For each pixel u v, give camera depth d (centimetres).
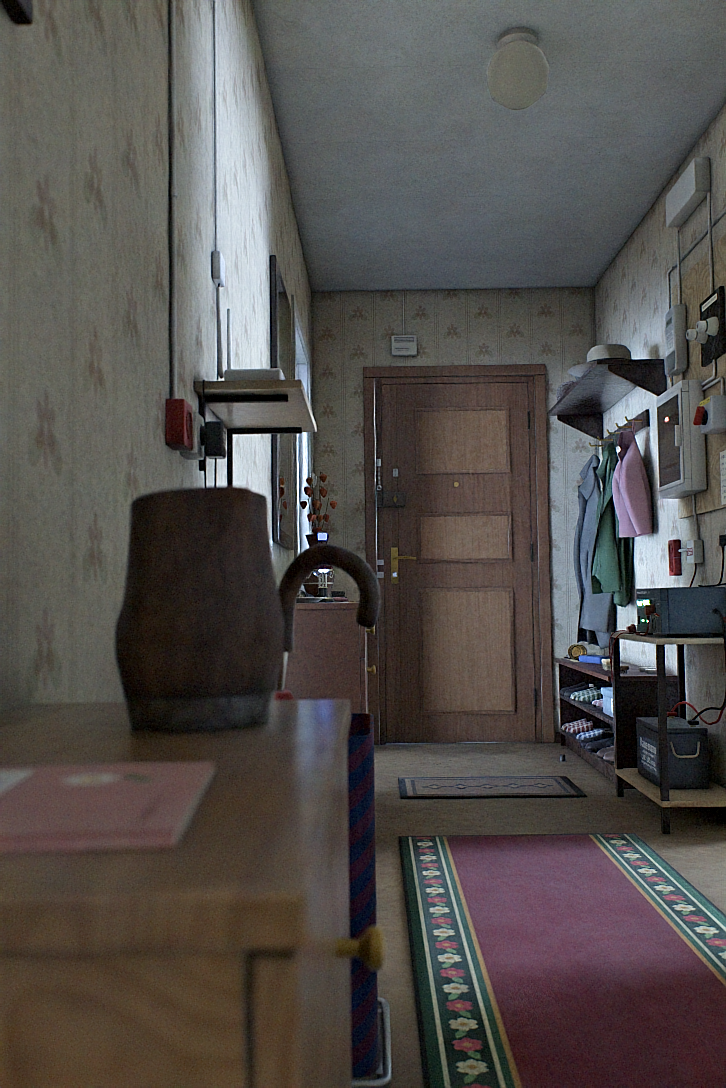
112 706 89.2
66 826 39.7
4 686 86.6
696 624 342.5
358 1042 144.6
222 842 38.8
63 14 106.4
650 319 444.6
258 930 32.2
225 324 222.8
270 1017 32.5
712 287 358.0
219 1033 32.4
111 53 126.2
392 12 291.7
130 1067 32.4
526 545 547.5
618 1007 192.4
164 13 160.0
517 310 554.5
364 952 61.0
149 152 147.5
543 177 408.5
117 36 129.4
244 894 32.3
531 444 550.4
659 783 355.9
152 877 34.0
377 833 339.3
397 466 550.9
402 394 553.0
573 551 527.5
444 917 247.8
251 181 276.9
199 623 70.9
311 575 379.1
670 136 373.4
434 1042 178.4
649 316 446.1
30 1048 32.5
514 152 385.1
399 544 548.6
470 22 297.3
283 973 32.6
